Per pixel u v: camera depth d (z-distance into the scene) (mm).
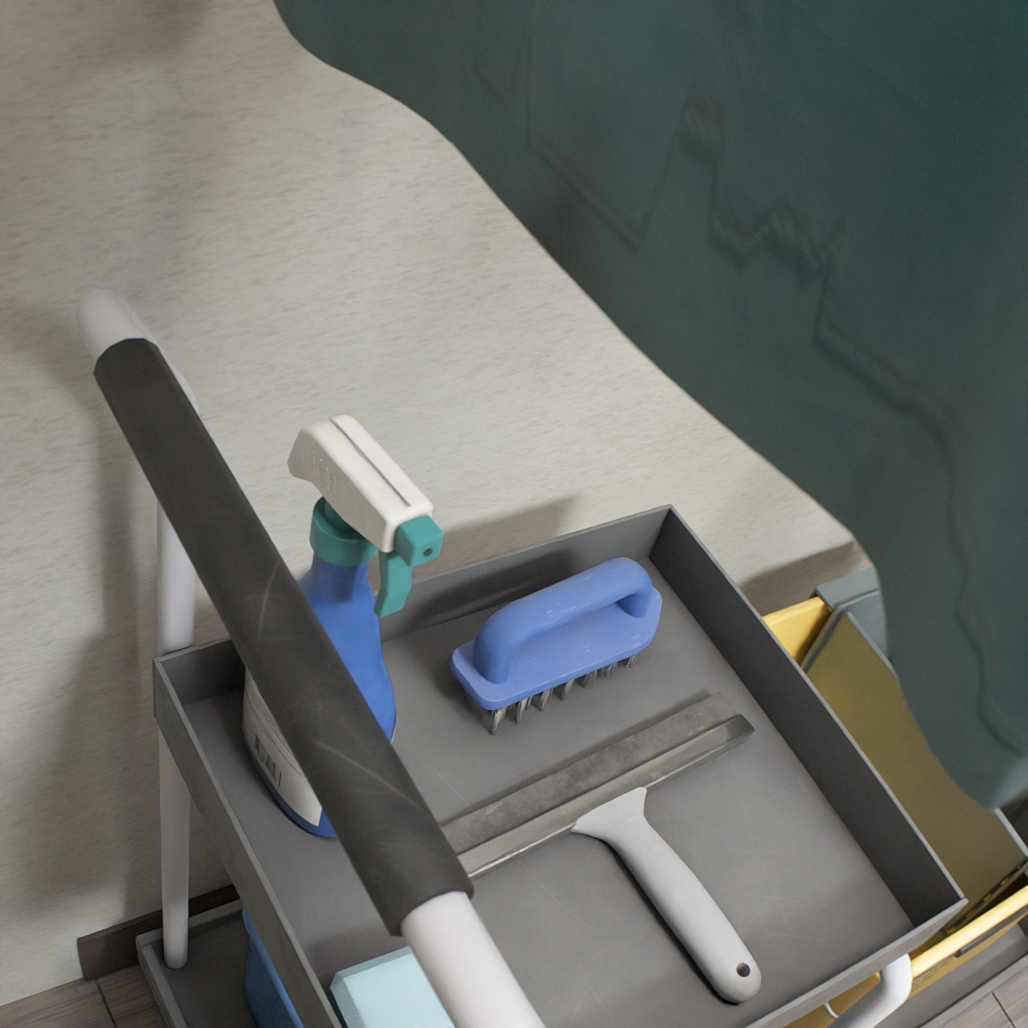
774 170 226
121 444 705
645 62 244
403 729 793
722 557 1145
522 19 282
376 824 370
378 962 663
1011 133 180
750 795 786
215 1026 1112
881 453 238
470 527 924
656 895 718
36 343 621
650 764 779
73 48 496
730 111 228
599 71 260
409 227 666
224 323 666
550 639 801
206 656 758
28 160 533
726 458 1007
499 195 322
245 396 718
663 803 777
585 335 804
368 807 373
